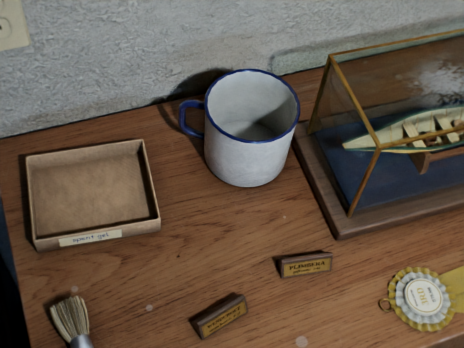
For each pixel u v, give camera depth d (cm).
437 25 101.9
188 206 81.9
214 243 79.2
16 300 115.8
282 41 91.7
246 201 83.0
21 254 76.3
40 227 78.2
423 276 78.7
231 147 77.0
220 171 82.6
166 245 78.6
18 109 84.1
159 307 74.1
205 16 82.3
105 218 79.6
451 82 73.9
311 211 83.0
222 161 80.5
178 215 81.0
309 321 74.6
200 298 75.1
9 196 80.6
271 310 75.0
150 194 82.1
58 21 74.7
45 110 86.1
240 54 90.8
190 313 74.0
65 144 85.6
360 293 77.1
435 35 78.1
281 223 81.6
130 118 88.9
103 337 71.6
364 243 81.0
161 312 73.8
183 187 83.4
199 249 78.6
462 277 79.2
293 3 86.1
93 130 87.3
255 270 77.7
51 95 84.2
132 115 89.2
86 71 82.9
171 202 82.0
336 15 91.3
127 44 81.5
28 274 75.0
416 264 79.9
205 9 81.3
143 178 83.4
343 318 75.2
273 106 85.2
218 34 85.9
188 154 86.4
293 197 83.9
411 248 81.1
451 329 75.5
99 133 87.1
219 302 75.0
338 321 74.9
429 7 97.4
